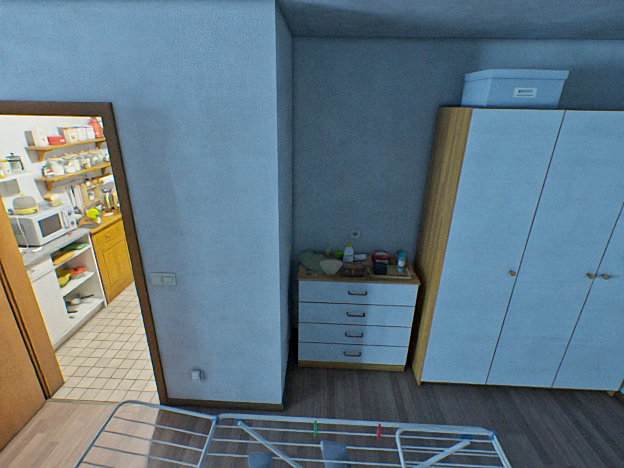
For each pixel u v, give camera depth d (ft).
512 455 6.796
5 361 6.709
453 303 7.400
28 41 5.041
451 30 6.447
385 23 5.995
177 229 6.101
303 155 8.257
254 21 4.798
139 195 5.888
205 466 6.487
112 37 4.965
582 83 7.367
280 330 6.909
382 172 8.320
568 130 5.940
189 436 7.064
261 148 5.475
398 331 8.340
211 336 6.996
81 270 10.542
